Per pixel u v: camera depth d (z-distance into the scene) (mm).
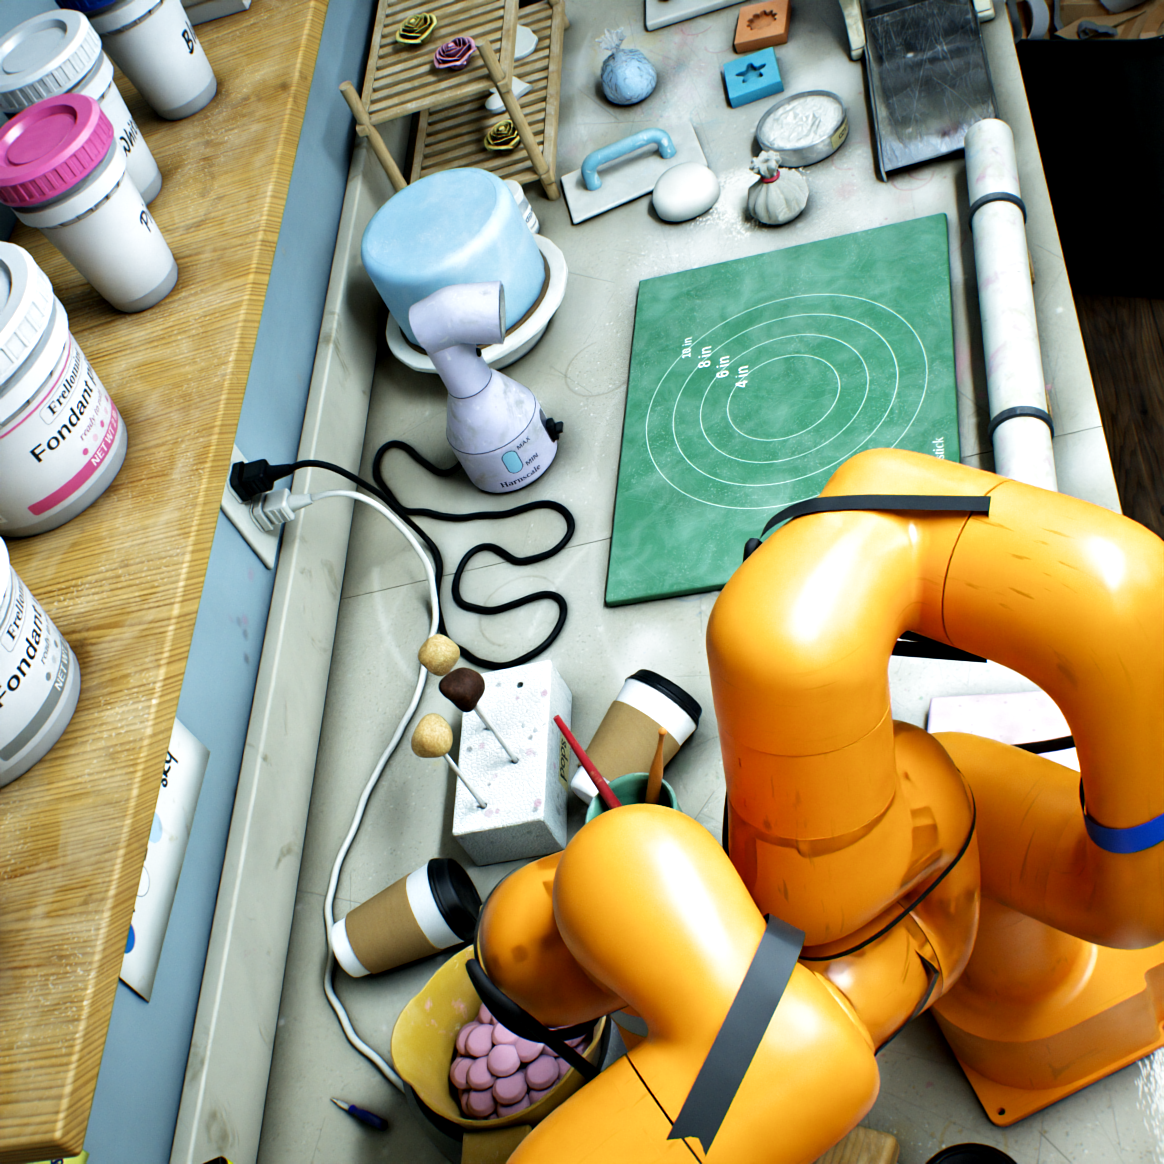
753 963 700
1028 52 2363
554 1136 703
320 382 1665
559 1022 854
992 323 1427
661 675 1320
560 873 737
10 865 846
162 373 1059
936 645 809
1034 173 1605
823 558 749
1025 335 1408
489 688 1392
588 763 1222
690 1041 699
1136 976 1026
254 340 1074
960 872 856
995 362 1400
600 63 1987
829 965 857
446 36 1847
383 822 1413
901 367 1500
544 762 1325
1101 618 719
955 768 848
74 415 970
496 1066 1145
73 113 1044
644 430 1570
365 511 1658
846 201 1679
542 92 1929
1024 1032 1030
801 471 1468
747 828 802
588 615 1470
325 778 1466
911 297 1549
